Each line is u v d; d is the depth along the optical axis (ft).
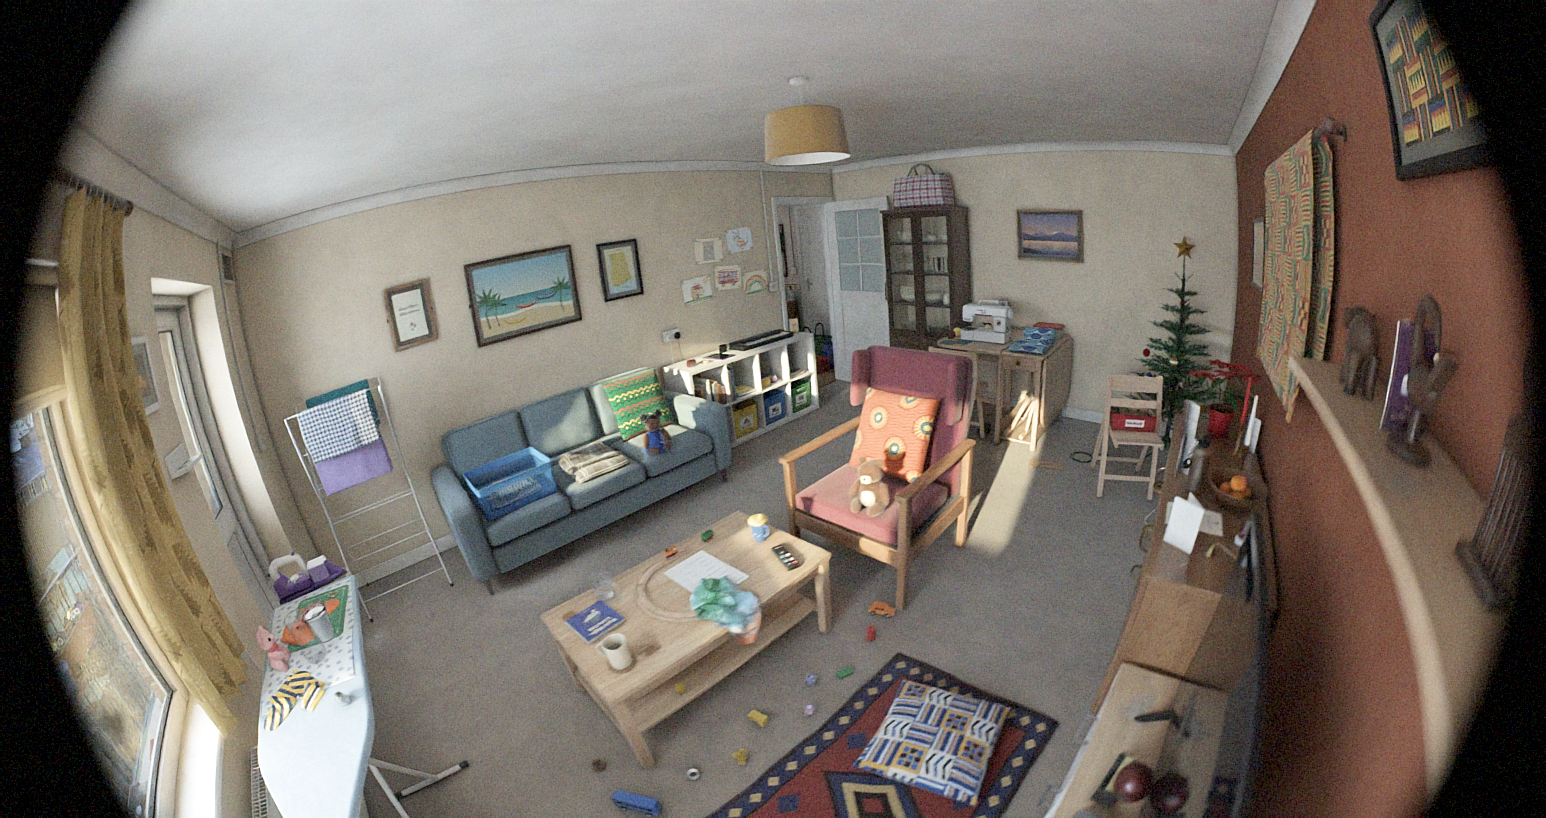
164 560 1.711
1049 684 5.308
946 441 8.085
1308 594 2.074
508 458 9.257
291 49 1.883
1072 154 10.846
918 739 4.597
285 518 6.082
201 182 2.761
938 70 5.985
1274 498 3.700
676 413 12.125
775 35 4.637
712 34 4.427
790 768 4.807
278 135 3.062
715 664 5.975
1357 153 1.461
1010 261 13.276
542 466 8.700
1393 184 1.053
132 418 1.562
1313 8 1.323
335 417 6.497
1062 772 4.050
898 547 6.888
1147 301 10.703
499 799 4.220
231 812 1.181
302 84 2.457
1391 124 0.840
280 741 1.869
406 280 8.294
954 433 7.967
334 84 2.792
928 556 8.417
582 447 10.961
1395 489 0.721
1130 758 2.554
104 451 1.108
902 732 4.744
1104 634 5.834
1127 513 8.453
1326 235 2.300
